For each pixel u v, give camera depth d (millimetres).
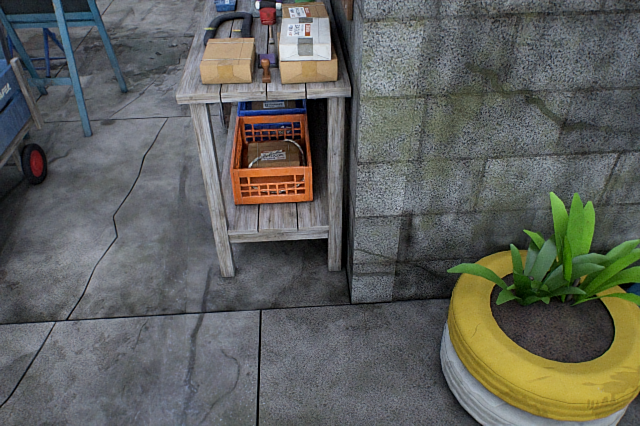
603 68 1374
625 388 1305
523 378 1325
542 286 1471
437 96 1396
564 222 1496
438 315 1872
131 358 1748
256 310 1901
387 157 1512
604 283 1466
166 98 3201
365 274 1822
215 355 1753
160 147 2768
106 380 1684
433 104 1411
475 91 1394
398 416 1576
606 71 1380
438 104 1412
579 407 1296
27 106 2378
